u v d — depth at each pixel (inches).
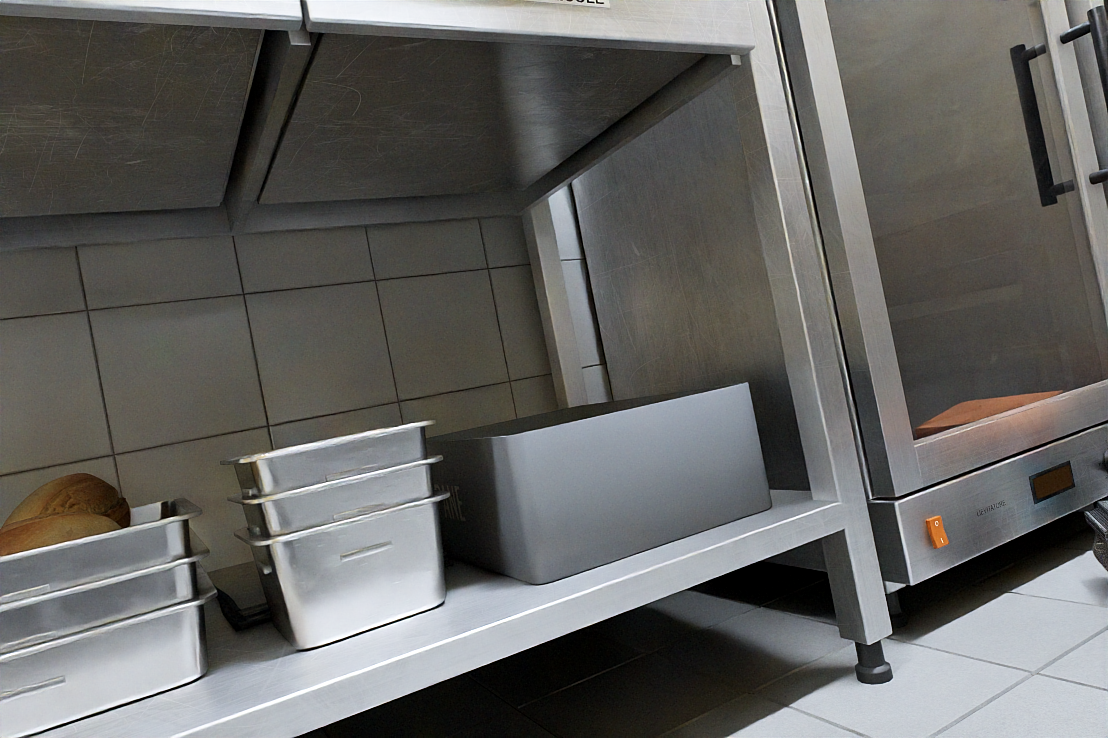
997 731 26.50
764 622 41.26
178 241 42.94
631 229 48.75
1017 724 26.69
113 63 23.91
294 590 24.43
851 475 31.90
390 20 23.62
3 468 38.08
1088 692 27.87
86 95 25.59
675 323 46.37
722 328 42.74
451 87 30.66
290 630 24.71
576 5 27.00
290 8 22.19
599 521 28.47
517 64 29.71
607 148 40.92
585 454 28.50
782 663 35.55
